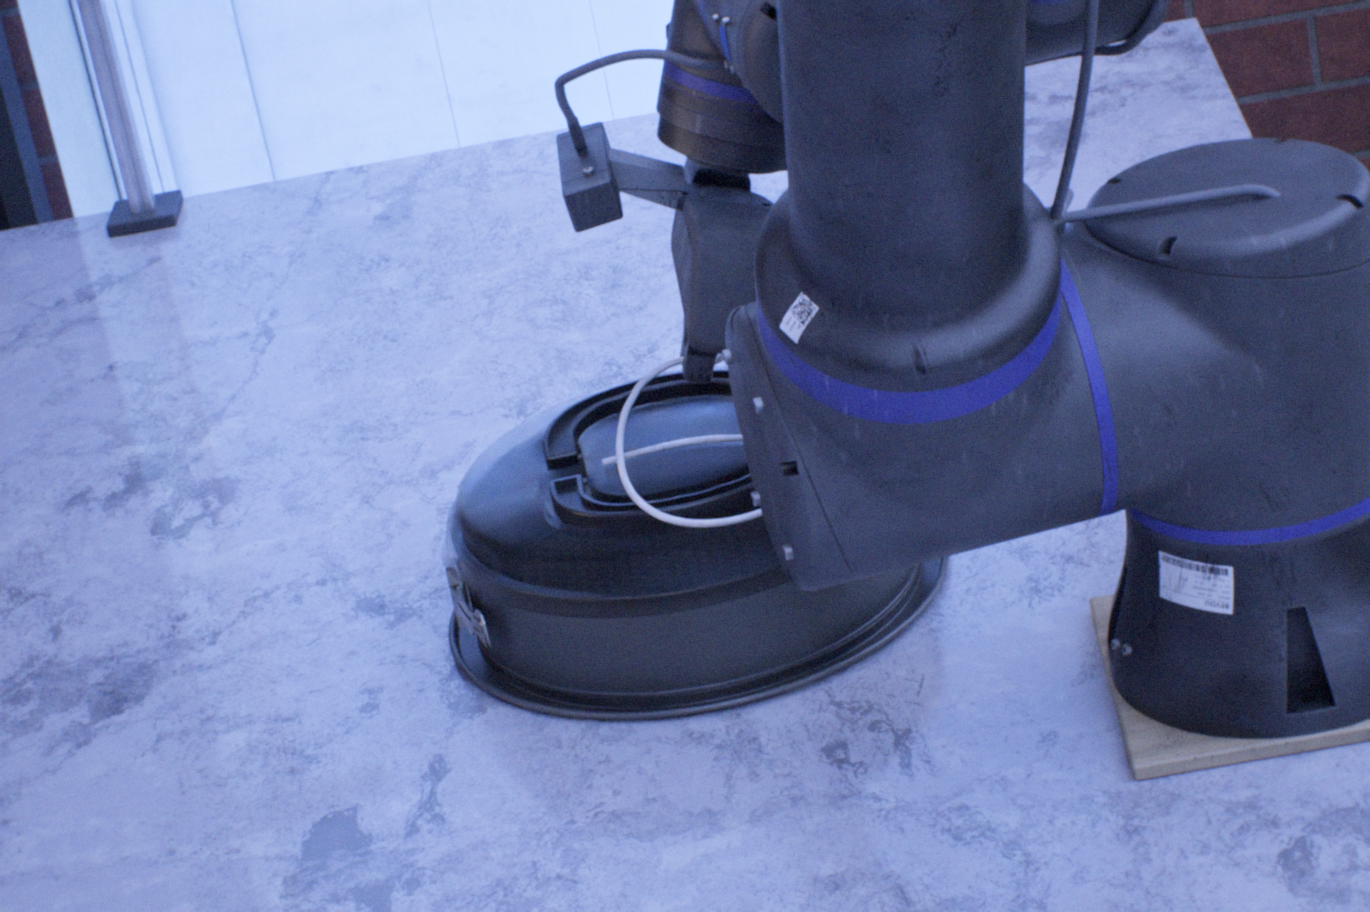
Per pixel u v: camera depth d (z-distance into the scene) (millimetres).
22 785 2210
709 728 2121
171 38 3638
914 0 1615
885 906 1914
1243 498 1935
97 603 2424
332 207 3035
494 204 2971
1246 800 1942
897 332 1800
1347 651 1960
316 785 2144
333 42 3653
